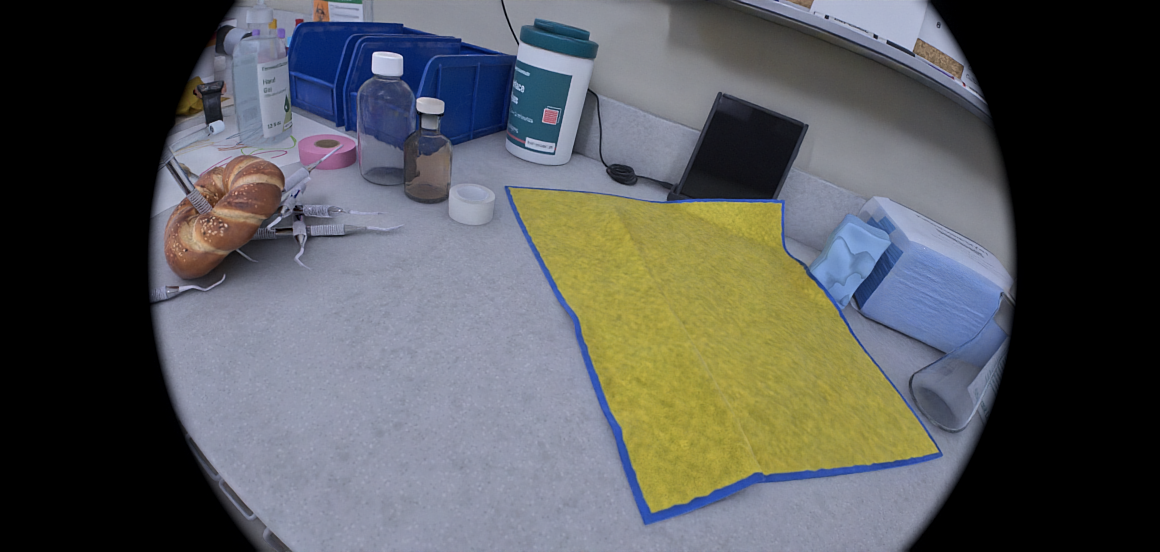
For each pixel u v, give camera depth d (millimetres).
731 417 245
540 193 480
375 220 350
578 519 184
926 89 431
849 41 394
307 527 147
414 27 686
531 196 467
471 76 515
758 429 256
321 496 160
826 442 258
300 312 243
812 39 465
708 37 516
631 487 203
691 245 464
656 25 535
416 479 180
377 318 257
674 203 547
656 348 292
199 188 248
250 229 236
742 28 493
